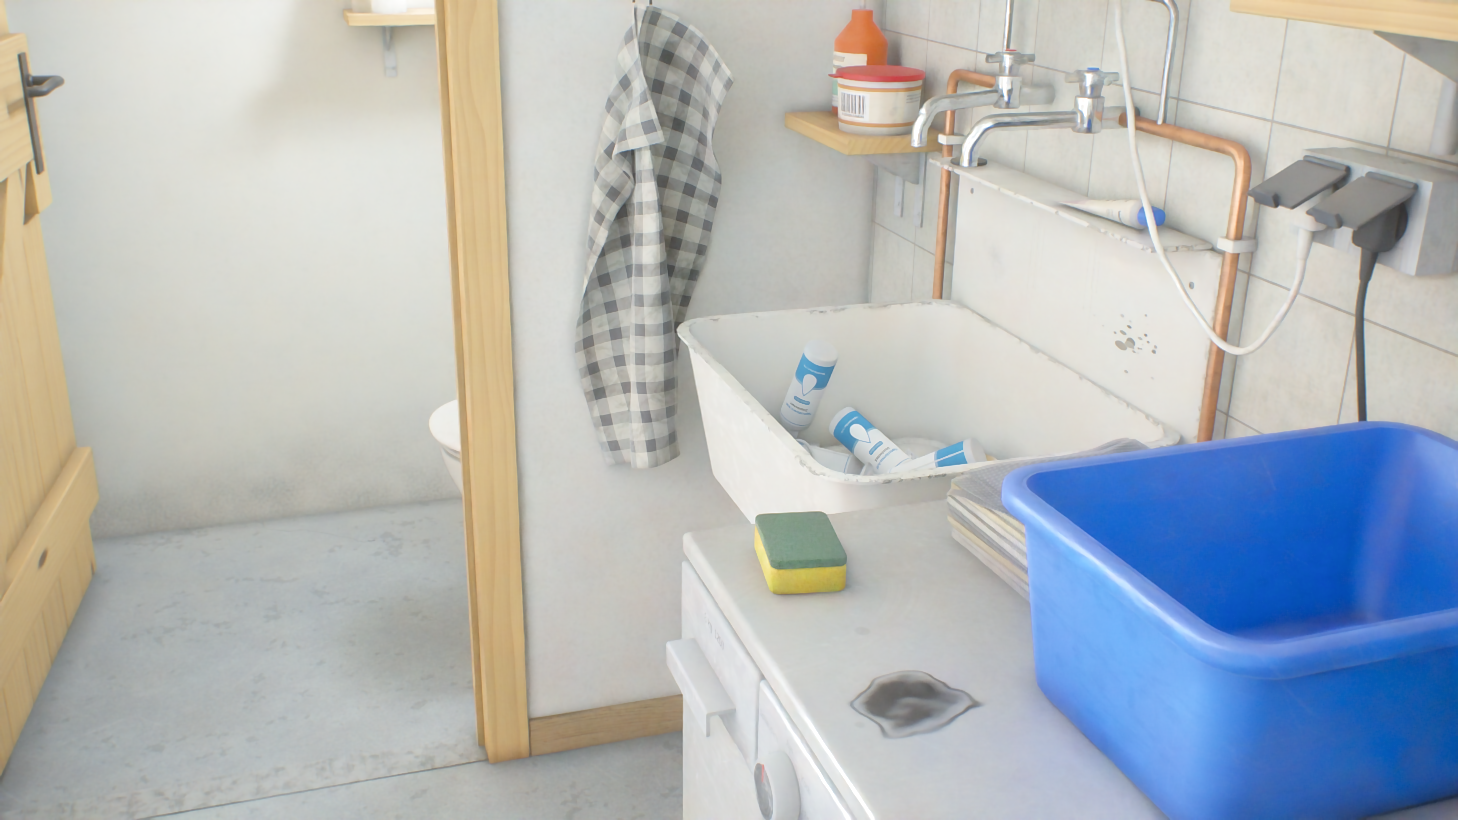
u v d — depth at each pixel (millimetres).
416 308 3178
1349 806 868
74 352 2980
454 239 2080
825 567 1150
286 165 2984
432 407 3270
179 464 3132
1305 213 1177
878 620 1116
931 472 1375
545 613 2299
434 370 3241
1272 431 1360
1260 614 1097
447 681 2593
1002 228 1807
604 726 2397
